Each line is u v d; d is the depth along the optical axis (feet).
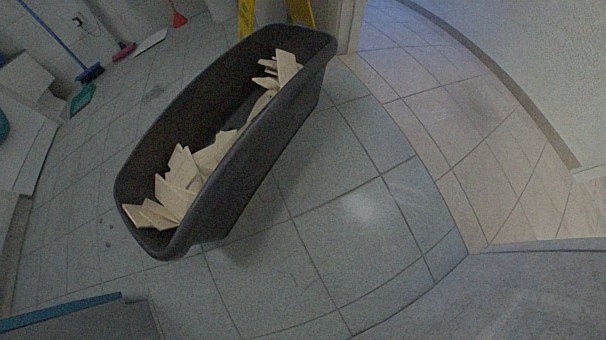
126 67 2.571
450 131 1.752
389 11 3.278
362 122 1.753
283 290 1.150
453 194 1.444
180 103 1.013
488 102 2.062
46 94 1.790
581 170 1.335
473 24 2.400
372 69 2.118
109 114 1.941
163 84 2.109
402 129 1.733
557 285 0.317
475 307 0.576
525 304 0.379
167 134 1.014
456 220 1.337
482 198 1.411
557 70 1.332
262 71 1.630
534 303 0.349
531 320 0.301
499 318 0.414
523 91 2.040
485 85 2.268
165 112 0.930
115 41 2.583
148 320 0.846
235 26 2.753
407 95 1.946
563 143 1.555
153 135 0.908
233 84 1.391
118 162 1.559
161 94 2.012
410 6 3.613
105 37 2.336
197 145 1.330
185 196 0.918
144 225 0.687
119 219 1.271
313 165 1.566
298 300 1.118
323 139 1.669
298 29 1.322
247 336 0.958
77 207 1.259
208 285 1.123
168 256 0.596
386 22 2.900
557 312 0.252
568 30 0.976
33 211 1.136
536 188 1.420
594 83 0.921
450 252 1.218
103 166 1.530
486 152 1.650
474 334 0.430
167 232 0.858
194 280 1.128
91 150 1.641
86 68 2.251
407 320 0.854
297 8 1.830
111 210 1.301
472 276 0.846
